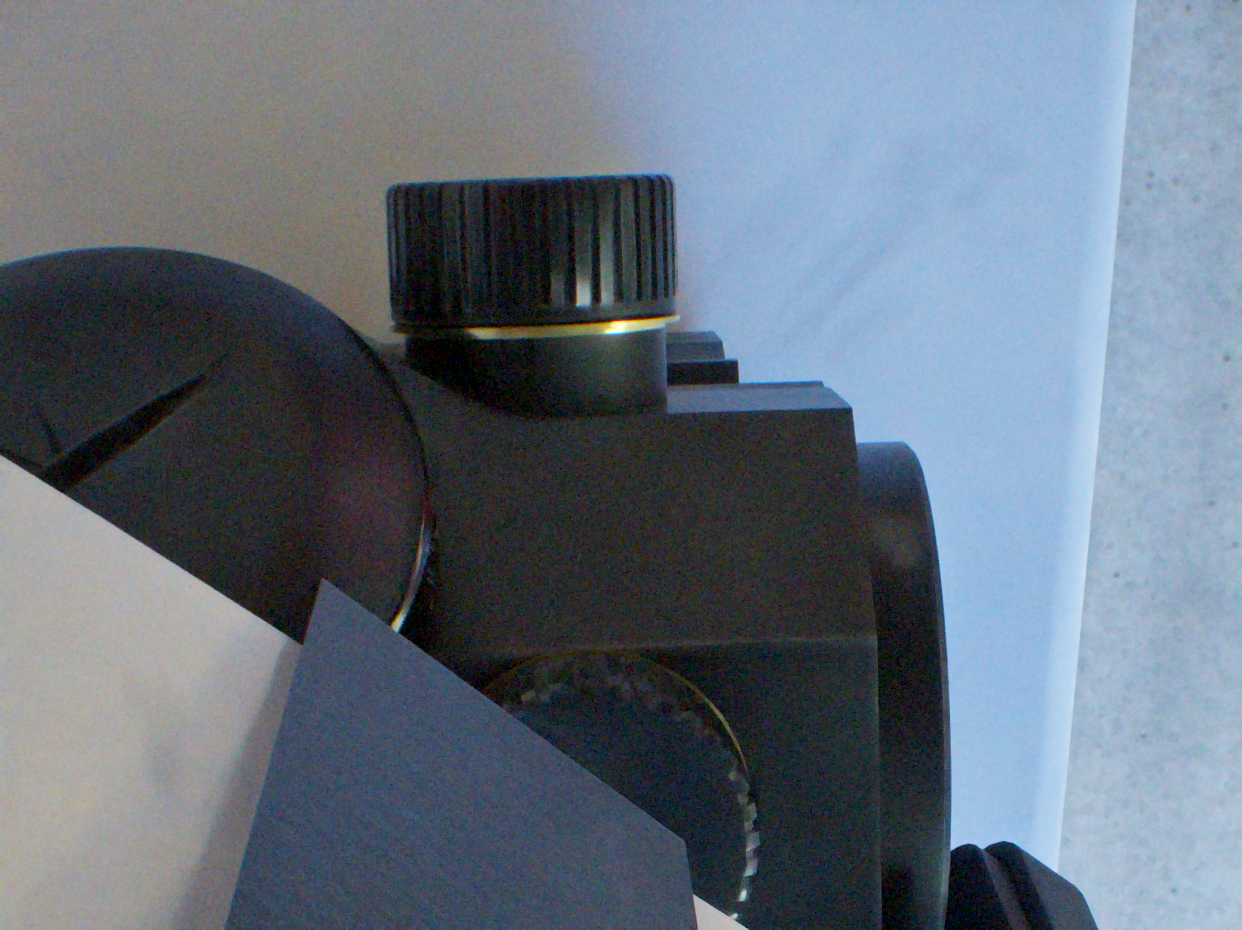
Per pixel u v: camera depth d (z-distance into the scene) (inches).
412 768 2.64
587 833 2.87
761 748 5.05
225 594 4.60
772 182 7.45
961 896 5.99
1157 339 36.67
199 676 2.60
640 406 5.35
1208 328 36.70
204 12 7.15
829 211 7.49
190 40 7.17
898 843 5.29
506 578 5.03
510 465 5.16
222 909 2.28
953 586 7.81
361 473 4.79
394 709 2.75
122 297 4.92
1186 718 38.15
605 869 2.82
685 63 7.33
